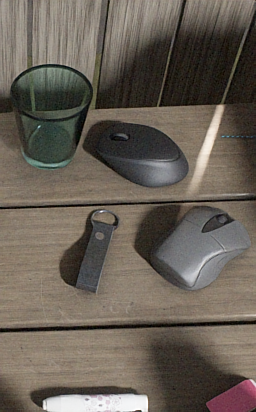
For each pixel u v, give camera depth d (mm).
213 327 574
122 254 622
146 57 952
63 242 632
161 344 566
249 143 699
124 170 668
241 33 919
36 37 919
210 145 699
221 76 984
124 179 676
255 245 622
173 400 536
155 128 683
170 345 565
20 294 600
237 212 646
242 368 550
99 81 992
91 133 716
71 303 593
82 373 553
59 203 666
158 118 726
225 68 971
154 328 576
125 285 602
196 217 606
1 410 537
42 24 901
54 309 590
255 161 684
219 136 707
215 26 909
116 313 585
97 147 683
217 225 602
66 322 583
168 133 712
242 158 687
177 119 724
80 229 641
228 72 978
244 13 892
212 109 731
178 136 709
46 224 646
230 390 527
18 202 665
